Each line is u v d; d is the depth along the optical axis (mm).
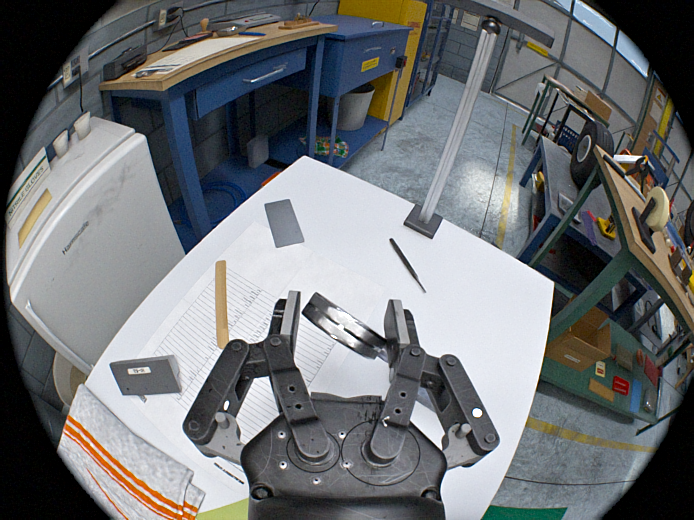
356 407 120
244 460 91
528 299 498
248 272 458
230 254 473
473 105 362
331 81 1008
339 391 370
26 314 219
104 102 564
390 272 494
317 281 466
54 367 555
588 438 909
